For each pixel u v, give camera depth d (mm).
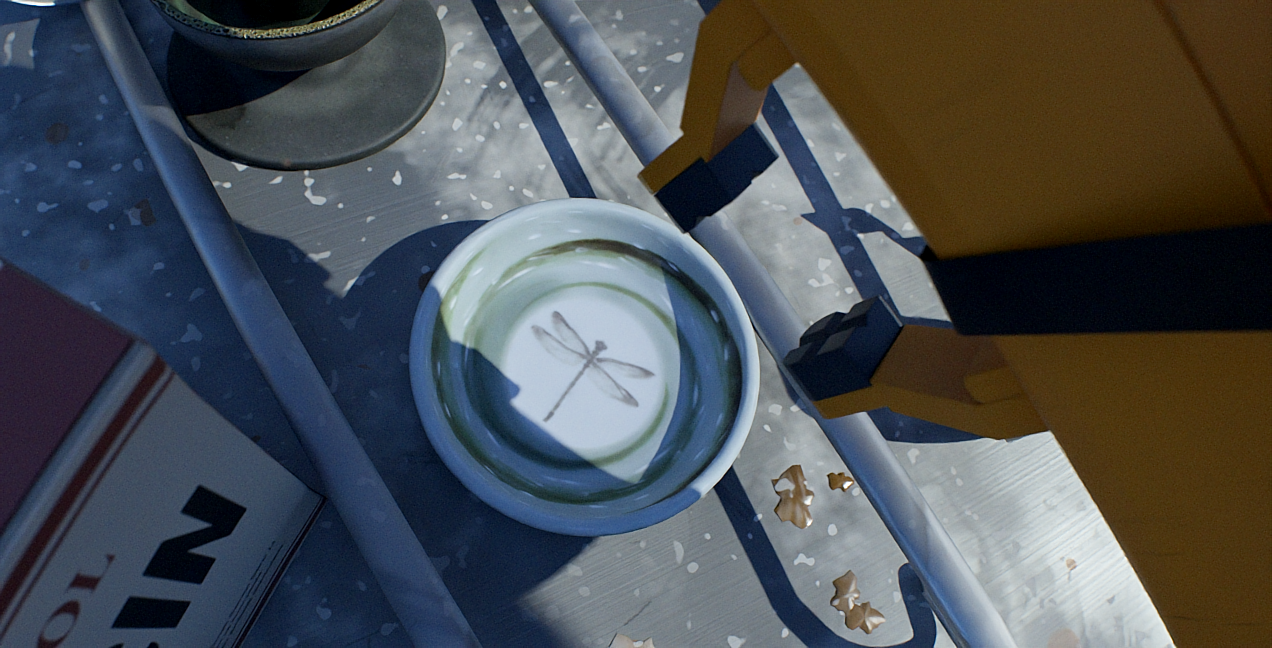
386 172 227
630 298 215
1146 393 88
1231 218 69
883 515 186
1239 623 98
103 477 85
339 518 192
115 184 212
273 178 220
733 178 125
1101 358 89
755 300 203
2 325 79
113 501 90
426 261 220
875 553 213
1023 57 74
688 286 212
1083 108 73
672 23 266
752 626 201
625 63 256
